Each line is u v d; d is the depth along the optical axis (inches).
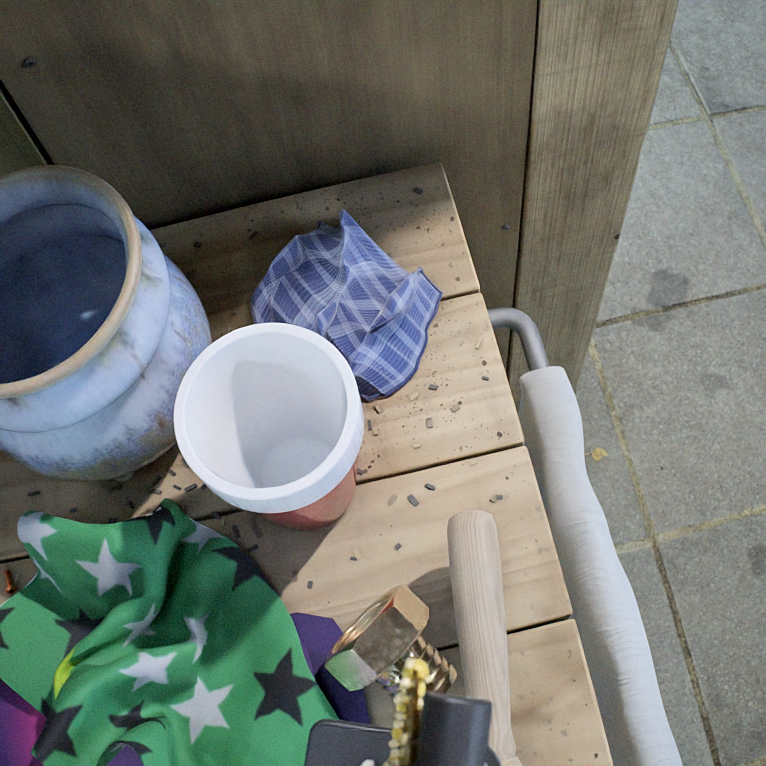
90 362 16.04
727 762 47.58
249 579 19.32
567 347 37.88
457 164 24.87
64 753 16.18
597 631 24.80
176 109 20.57
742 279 58.72
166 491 20.83
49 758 15.94
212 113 20.98
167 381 18.09
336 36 19.59
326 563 19.88
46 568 19.11
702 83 65.07
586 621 25.33
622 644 24.14
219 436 17.91
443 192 23.22
